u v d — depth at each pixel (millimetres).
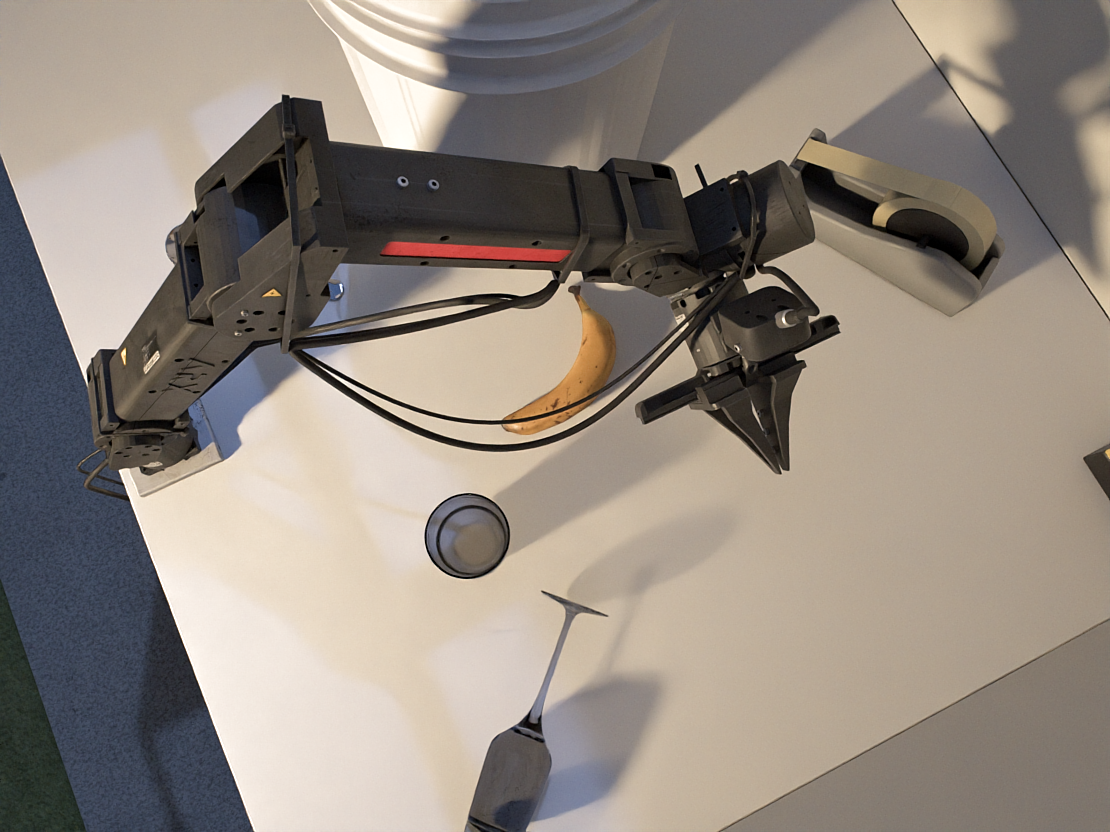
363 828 701
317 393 789
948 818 525
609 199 520
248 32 880
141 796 1541
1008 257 823
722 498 767
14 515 1661
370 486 769
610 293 813
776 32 882
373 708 724
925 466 775
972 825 501
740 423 620
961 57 837
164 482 759
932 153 850
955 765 598
